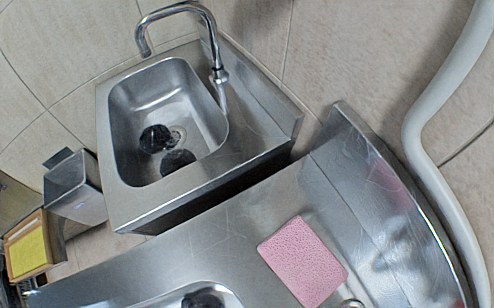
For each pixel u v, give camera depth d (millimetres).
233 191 427
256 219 268
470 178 97
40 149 483
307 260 207
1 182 400
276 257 211
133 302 205
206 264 238
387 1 106
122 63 490
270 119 378
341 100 215
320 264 203
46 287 188
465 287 91
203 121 534
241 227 263
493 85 55
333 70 211
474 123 83
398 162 173
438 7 69
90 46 387
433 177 125
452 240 125
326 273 197
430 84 101
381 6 114
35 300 165
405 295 190
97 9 323
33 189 559
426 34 92
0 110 279
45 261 537
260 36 310
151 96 563
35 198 595
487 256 73
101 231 1057
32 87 335
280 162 438
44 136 466
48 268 530
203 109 529
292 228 227
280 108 332
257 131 364
